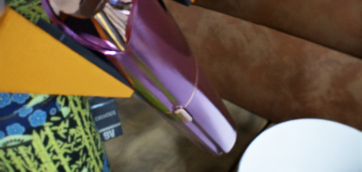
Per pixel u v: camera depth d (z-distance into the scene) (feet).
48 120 0.465
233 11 0.768
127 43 0.222
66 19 0.212
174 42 0.262
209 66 0.938
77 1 0.206
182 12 0.899
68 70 0.186
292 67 0.729
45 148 0.483
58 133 0.491
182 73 0.283
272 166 0.623
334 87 0.672
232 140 0.478
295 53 0.703
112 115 0.820
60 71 0.180
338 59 0.631
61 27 0.215
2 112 0.409
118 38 0.217
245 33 0.778
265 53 0.766
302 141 0.617
